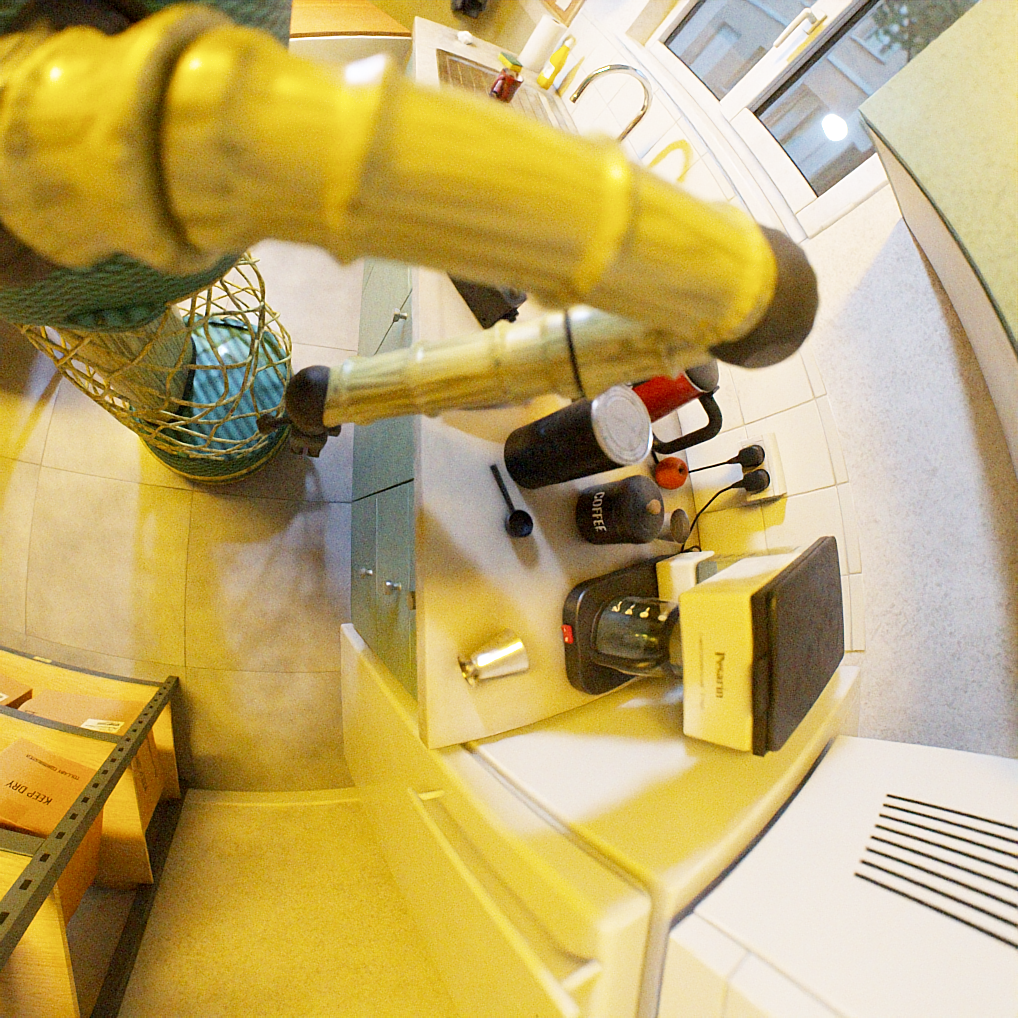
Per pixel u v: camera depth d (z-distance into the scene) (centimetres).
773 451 51.5
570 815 21.9
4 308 29.4
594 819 20.5
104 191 11.0
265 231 15.7
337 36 121.1
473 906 18.9
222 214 13.6
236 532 114.2
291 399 45.9
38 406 101.1
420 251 16.7
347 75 13.0
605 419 40.9
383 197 14.3
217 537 111.3
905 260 32.1
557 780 28.4
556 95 128.4
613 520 49.7
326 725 96.4
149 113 10.4
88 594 86.6
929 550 23.9
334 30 119.0
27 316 31.8
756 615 24.7
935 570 22.1
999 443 17.3
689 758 25.7
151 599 94.9
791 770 16.5
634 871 13.0
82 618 82.4
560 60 114.9
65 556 88.0
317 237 16.0
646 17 86.9
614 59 99.1
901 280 33.1
